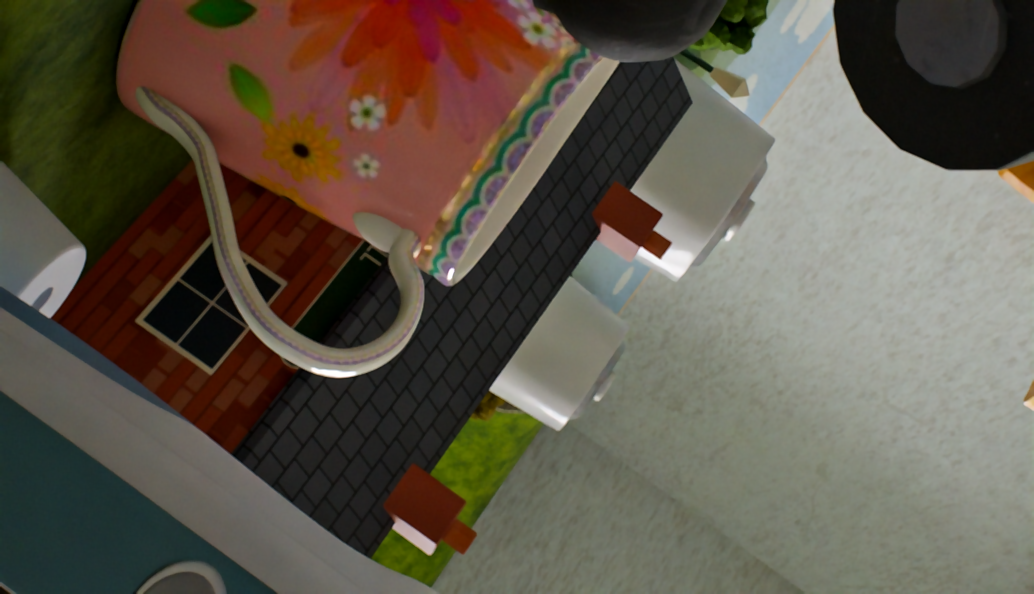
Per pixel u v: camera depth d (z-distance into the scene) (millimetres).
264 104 343
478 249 393
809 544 2685
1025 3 86
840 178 1899
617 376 2631
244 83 342
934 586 2539
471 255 391
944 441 2205
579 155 507
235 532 267
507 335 492
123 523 266
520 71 343
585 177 511
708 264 2211
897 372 2143
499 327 488
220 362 432
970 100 90
